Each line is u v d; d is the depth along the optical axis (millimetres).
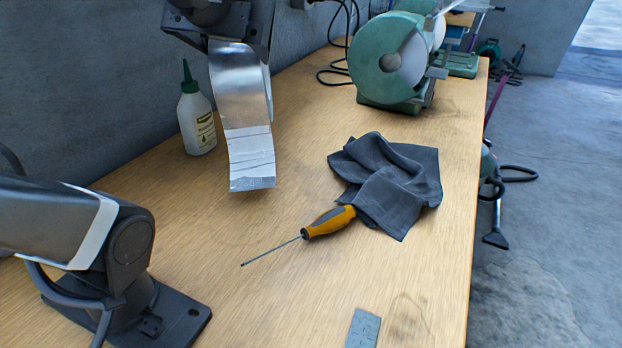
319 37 1217
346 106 814
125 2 510
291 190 541
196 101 559
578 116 2909
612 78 3772
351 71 694
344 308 375
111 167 576
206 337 342
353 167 580
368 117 770
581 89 3452
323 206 513
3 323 347
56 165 490
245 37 372
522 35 3629
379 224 467
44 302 367
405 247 452
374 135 577
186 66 533
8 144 427
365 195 501
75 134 501
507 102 3103
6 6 385
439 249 452
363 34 641
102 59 504
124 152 591
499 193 1694
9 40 396
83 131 511
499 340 1253
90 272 311
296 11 1001
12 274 394
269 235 459
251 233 461
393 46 628
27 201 208
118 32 514
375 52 650
